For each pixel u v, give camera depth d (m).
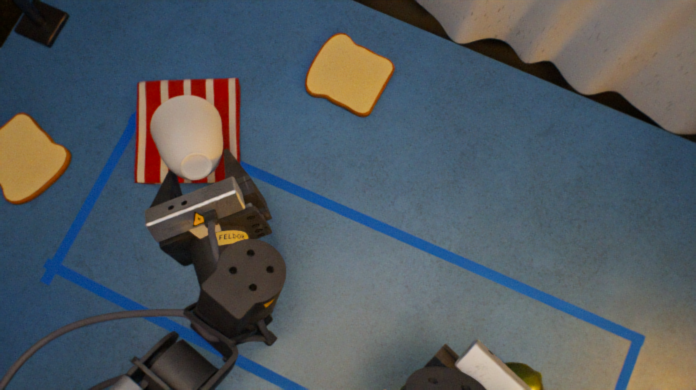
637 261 0.989
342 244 0.988
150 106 1.019
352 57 1.038
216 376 0.617
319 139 1.023
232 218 0.674
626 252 0.991
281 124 1.027
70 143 1.016
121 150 1.014
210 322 0.623
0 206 0.993
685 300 0.977
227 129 1.014
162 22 1.061
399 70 1.049
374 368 0.951
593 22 0.909
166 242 0.673
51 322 0.958
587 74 0.994
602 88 1.026
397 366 0.952
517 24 0.998
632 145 1.027
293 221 0.995
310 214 0.997
